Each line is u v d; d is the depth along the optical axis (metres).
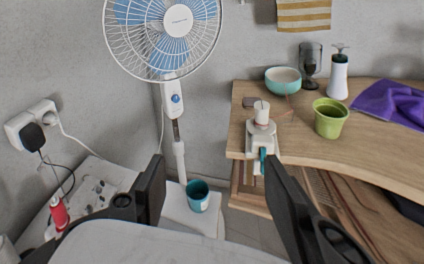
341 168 0.354
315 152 0.391
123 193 0.077
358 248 0.051
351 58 0.625
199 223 0.327
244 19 0.794
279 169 0.079
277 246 0.667
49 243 0.059
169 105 0.673
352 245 0.052
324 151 0.387
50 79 0.504
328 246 0.050
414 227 0.489
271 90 0.655
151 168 0.095
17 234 0.347
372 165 0.342
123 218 0.062
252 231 0.714
